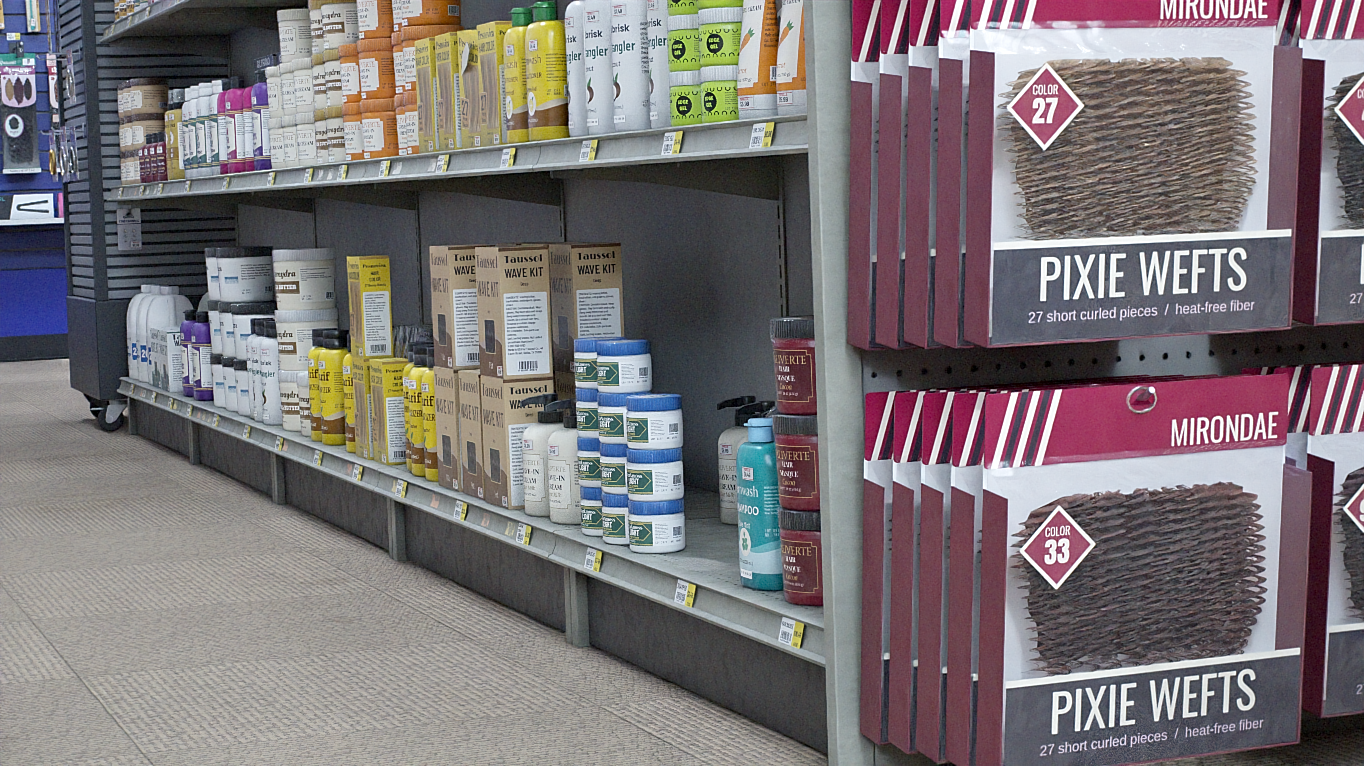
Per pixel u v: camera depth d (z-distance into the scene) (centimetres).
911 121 224.4
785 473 263.4
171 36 672.8
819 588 262.4
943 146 219.0
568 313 358.2
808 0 238.7
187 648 340.1
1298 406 244.8
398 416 420.9
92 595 390.5
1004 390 221.6
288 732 283.2
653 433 304.7
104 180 676.9
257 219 656.8
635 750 267.8
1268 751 255.9
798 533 262.6
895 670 234.0
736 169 336.1
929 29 224.3
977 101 212.7
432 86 379.6
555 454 335.9
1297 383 244.3
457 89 370.1
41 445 650.6
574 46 319.6
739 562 279.1
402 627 350.9
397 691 304.9
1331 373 238.3
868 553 238.1
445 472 384.1
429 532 401.3
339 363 457.9
